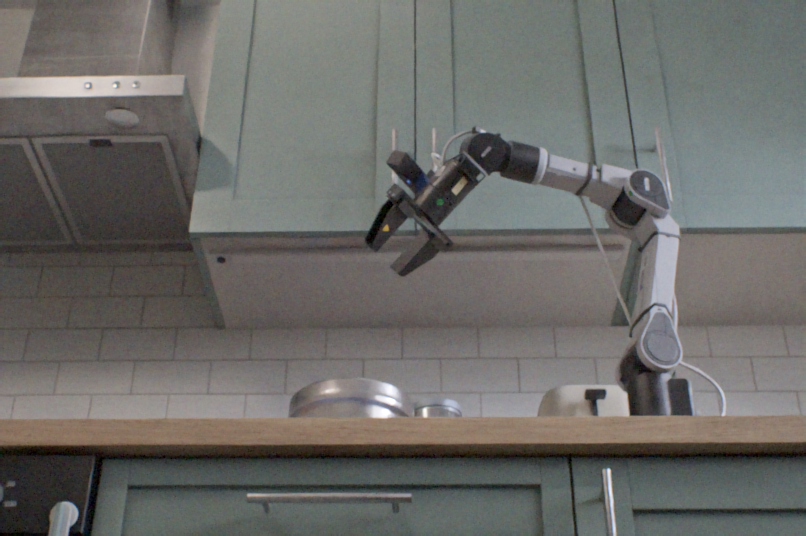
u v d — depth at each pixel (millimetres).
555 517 1382
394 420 1427
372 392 1538
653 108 2097
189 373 2187
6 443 1425
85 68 2318
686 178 2014
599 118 2087
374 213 1981
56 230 2273
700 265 2039
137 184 2147
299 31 2245
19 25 2744
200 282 2303
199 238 1987
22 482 1403
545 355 2186
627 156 2035
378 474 1420
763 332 2200
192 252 2345
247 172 2050
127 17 2397
